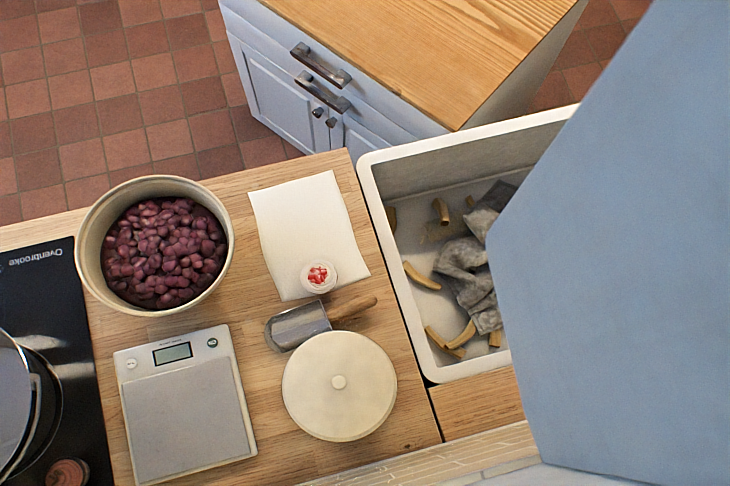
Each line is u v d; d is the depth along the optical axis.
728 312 0.257
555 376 0.480
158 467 0.991
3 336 0.987
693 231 0.265
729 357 0.264
